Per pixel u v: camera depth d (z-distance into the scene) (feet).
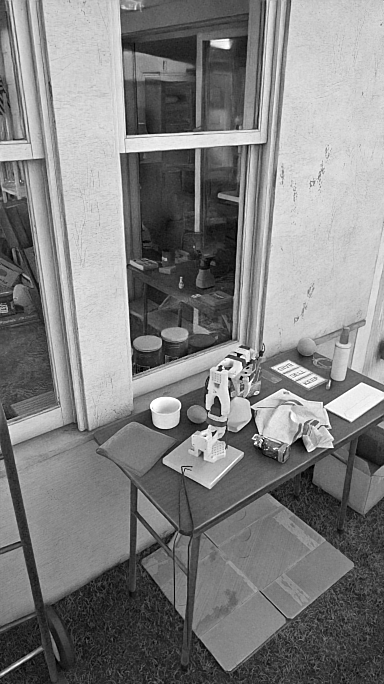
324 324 7.173
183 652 5.113
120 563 6.424
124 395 5.291
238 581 6.145
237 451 4.670
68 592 6.011
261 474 4.472
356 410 5.342
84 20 3.653
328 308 7.081
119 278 4.693
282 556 6.479
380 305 8.229
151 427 5.090
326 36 5.151
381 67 5.855
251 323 6.469
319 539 6.729
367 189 6.589
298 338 6.899
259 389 5.631
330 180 6.054
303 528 6.896
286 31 4.852
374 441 8.033
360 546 6.669
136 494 5.325
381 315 8.386
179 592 6.030
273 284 6.126
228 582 6.136
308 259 6.371
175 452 4.651
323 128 5.637
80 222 4.234
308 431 4.951
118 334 4.935
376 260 7.393
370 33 5.531
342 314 7.373
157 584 6.141
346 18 5.228
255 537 6.753
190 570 4.606
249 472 4.494
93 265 4.468
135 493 5.307
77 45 3.688
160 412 5.269
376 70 5.821
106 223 4.390
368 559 6.512
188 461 4.538
